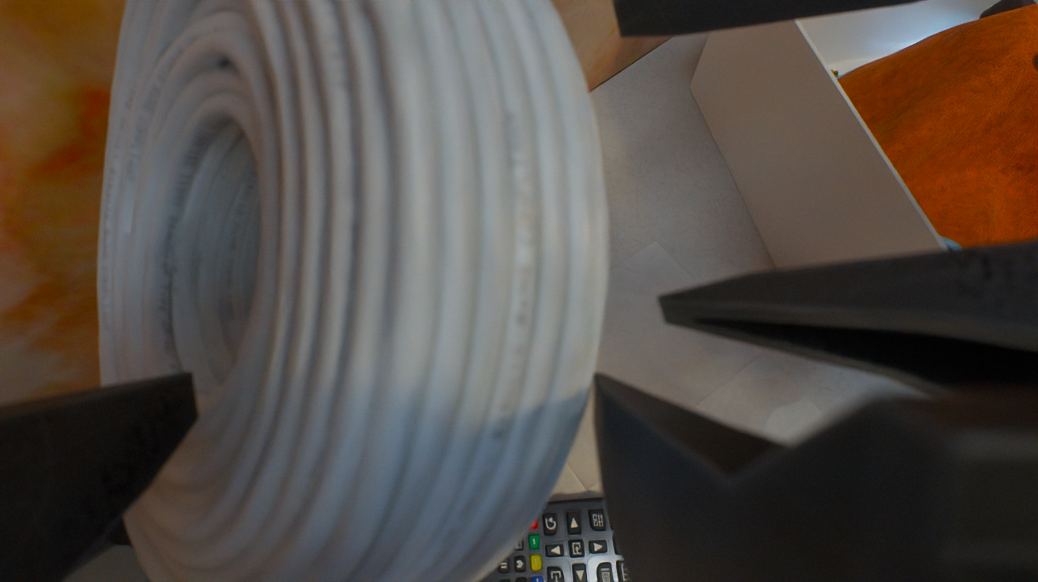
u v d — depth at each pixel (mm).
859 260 81
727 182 422
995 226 367
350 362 76
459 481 86
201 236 158
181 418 107
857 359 95
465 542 97
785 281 86
